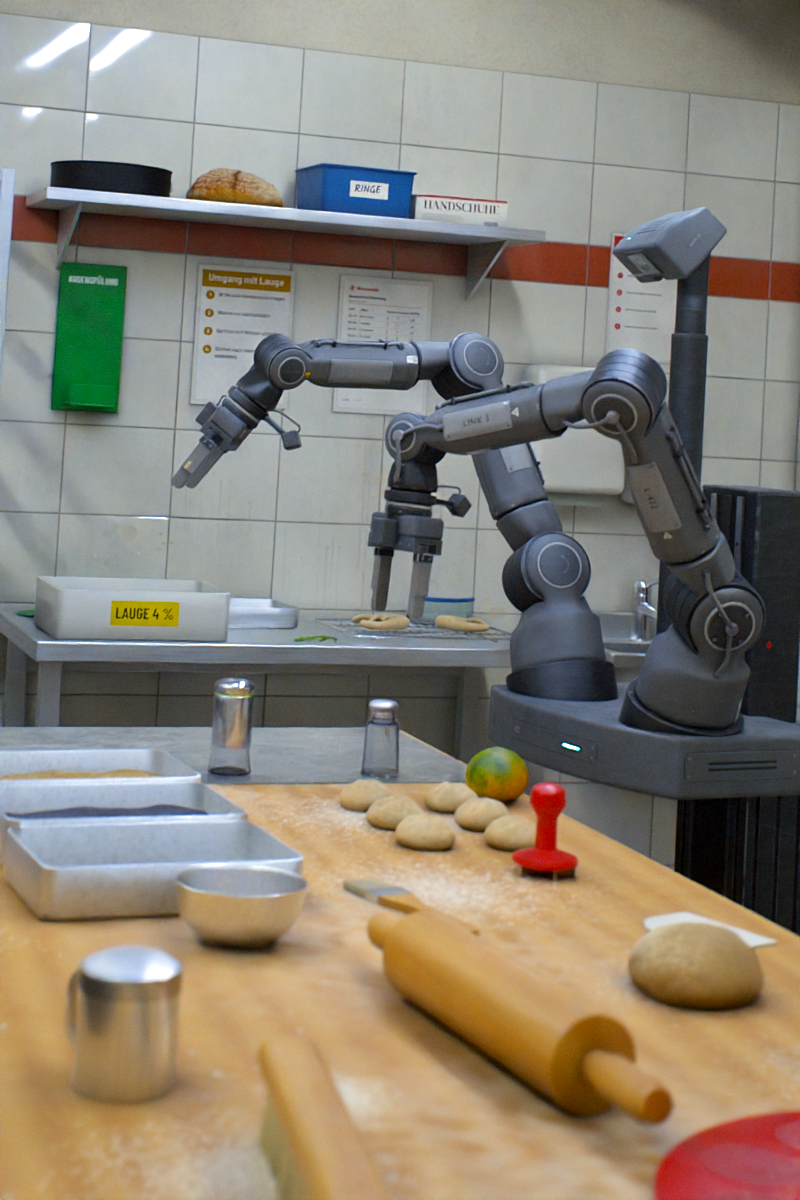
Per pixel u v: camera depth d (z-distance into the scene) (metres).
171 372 4.680
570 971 1.846
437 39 4.906
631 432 2.574
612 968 1.864
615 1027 1.483
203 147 4.713
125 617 4.161
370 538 2.783
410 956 1.681
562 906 2.082
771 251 5.184
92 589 4.399
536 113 4.982
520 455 3.096
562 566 3.027
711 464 5.117
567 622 2.991
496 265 4.941
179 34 4.701
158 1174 1.322
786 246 5.195
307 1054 1.356
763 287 5.173
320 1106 1.260
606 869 2.260
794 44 5.217
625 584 5.036
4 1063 1.516
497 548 4.929
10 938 1.846
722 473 5.127
